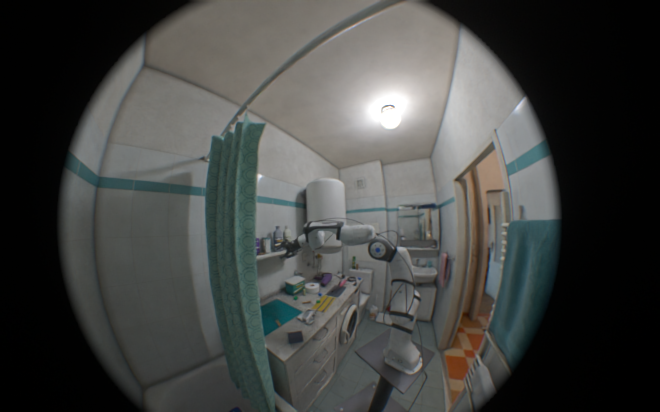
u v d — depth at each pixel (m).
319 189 1.316
